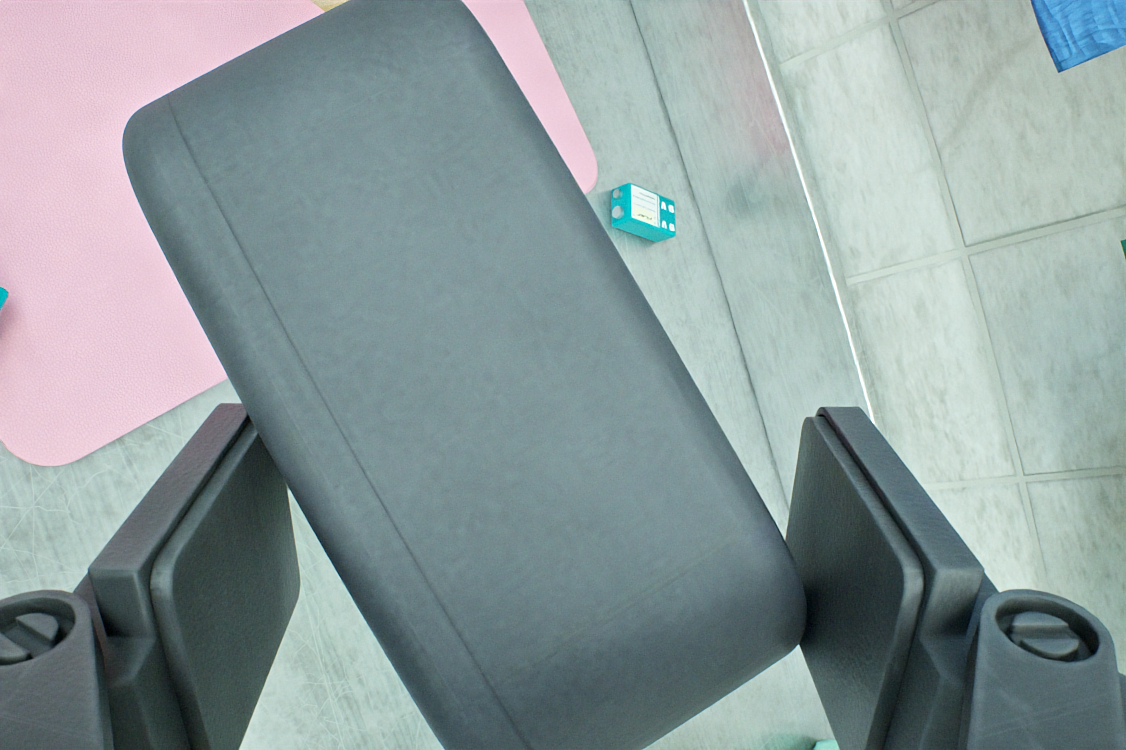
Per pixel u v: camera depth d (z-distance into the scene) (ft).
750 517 0.323
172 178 0.309
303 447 0.306
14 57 1.036
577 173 1.739
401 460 0.309
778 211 1.874
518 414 0.316
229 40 1.254
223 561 0.296
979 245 1.665
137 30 1.156
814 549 0.353
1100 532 1.642
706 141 1.947
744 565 0.321
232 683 0.301
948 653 0.255
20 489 0.989
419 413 0.312
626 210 1.771
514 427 0.315
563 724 0.311
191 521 0.275
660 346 0.327
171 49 1.188
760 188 1.888
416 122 0.322
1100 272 1.515
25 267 1.017
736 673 0.338
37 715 0.197
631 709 0.320
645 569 0.316
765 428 2.074
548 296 0.321
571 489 0.316
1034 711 0.207
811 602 0.355
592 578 0.313
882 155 1.745
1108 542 1.636
